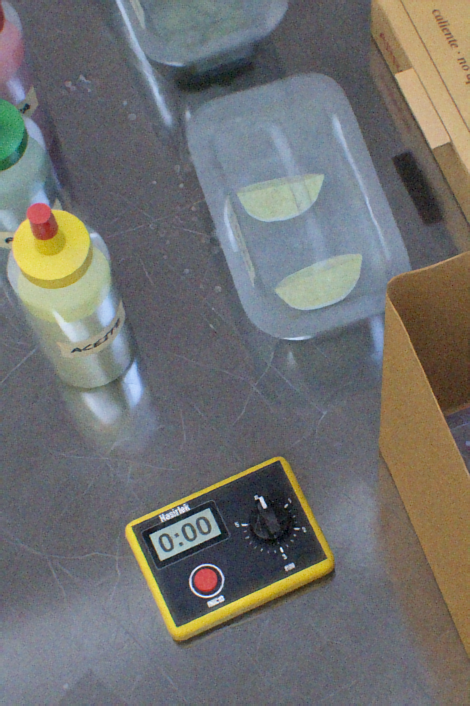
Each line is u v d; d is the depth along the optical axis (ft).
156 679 3.530
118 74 4.031
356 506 3.649
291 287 3.743
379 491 3.660
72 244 3.288
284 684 3.520
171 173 3.937
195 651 3.548
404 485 3.555
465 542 3.077
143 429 3.721
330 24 4.066
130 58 4.045
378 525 3.634
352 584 3.590
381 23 3.913
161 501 3.663
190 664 3.539
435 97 3.766
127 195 3.920
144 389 3.753
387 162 3.934
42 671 3.541
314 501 3.655
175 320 3.809
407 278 2.963
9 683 3.533
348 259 3.759
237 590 3.510
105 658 3.547
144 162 3.948
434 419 2.934
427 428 3.035
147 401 3.743
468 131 3.735
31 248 3.286
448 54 3.803
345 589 3.587
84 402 3.746
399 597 3.578
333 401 3.734
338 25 4.064
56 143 3.971
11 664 3.547
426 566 3.600
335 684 3.518
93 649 3.554
